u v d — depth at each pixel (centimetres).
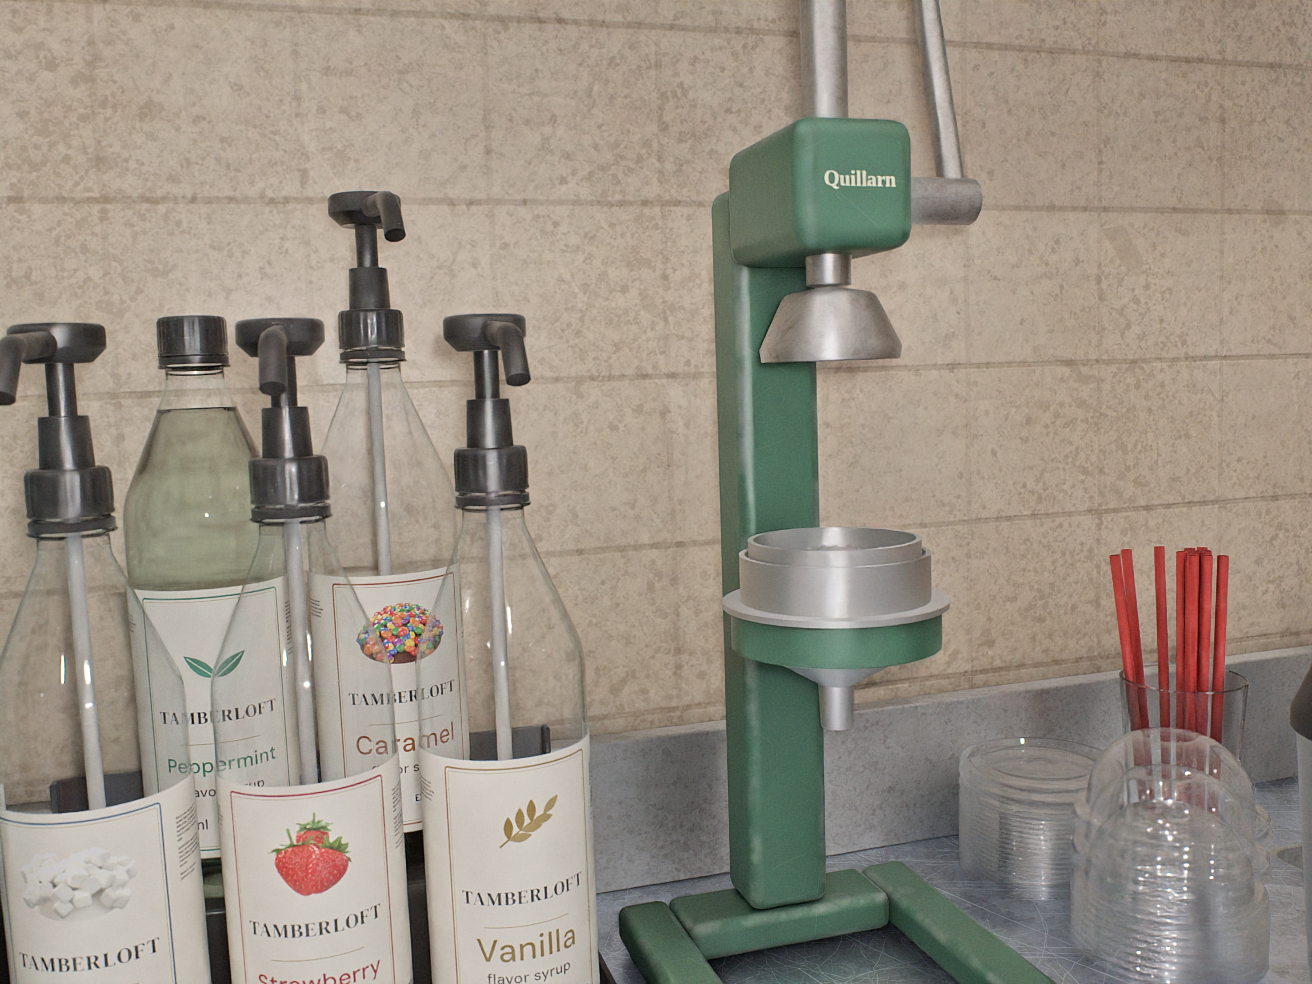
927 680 82.5
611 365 73.9
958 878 75.0
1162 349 85.8
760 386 62.2
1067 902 71.0
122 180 64.9
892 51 77.6
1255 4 85.7
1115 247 83.9
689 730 75.7
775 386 62.4
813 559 53.4
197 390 67.0
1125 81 83.0
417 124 69.2
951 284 80.3
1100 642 86.4
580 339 73.2
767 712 63.9
